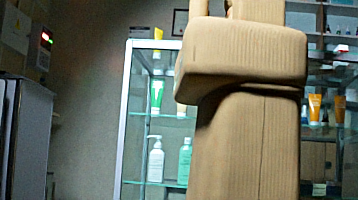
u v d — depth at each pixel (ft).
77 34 12.150
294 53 2.987
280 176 2.948
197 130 3.605
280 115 2.983
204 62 2.923
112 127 11.662
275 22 3.208
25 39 10.320
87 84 11.911
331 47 11.169
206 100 3.316
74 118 11.828
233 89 2.984
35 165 6.280
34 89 6.070
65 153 11.728
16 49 9.892
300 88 3.028
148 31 11.897
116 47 11.950
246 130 2.952
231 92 2.985
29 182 6.054
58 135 11.821
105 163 11.555
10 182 5.397
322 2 10.643
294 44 2.995
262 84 2.956
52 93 6.712
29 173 6.042
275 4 3.226
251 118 2.962
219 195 2.890
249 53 2.932
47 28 11.362
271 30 2.981
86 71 11.965
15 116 5.503
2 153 5.466
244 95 2.970
